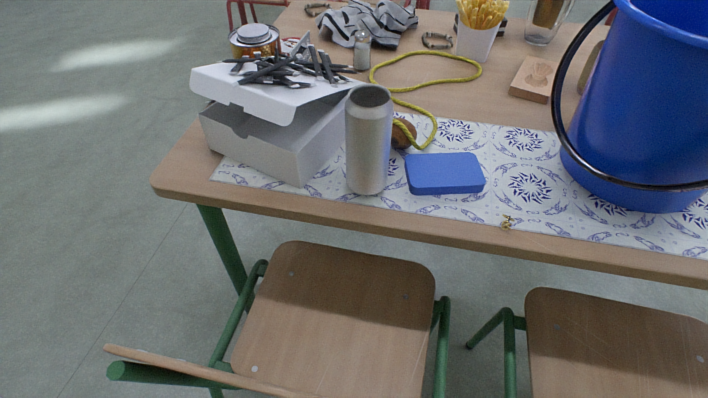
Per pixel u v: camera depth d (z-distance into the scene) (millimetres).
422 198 613
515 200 610
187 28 2617
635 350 727
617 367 706
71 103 2020
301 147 580
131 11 2809
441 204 605
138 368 385
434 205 603
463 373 1107
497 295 1273
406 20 965
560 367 706
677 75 449
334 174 650
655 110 485
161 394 1069
